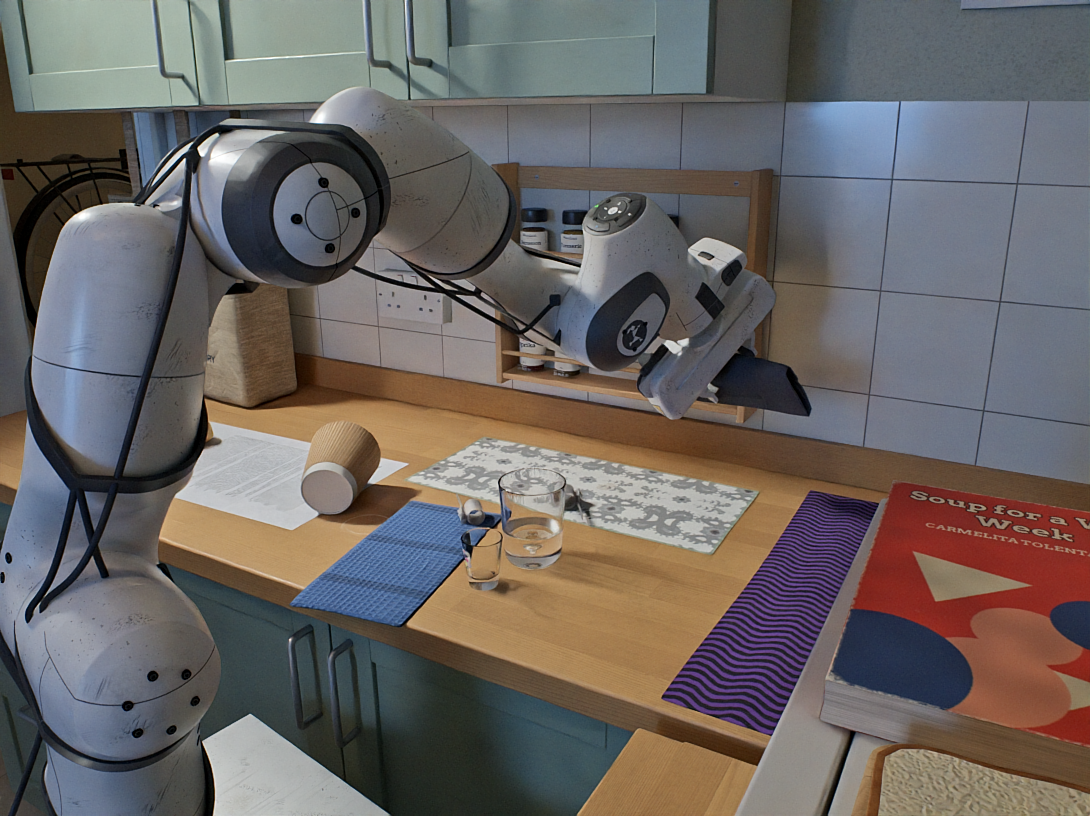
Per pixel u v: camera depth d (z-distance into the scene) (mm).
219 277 610
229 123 610
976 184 1087
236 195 544
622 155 1312
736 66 980
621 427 1428
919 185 1120
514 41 1014
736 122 1215
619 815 664
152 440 566
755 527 1137
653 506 1199
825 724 365
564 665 851
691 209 1281
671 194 1291
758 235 1186
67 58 1422
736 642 883
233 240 557
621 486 1265
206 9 1229
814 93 1160
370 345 1669
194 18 1245
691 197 1277
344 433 1213
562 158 1363
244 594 1116
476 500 1163
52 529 594
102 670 515
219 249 583
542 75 1000
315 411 1601
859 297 1196
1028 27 1020
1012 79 1043
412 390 1632
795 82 1168
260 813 879
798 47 1155
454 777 1021
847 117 1141
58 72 1443
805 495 1233
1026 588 425
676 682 822
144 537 644
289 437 1469
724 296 1007
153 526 648
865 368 1217
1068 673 358
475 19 1032
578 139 1341
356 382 1698
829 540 1098
